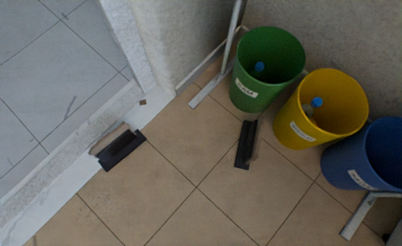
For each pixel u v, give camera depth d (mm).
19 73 1069
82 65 1083
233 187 924
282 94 1047
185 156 959
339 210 900
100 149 832
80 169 940
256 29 797
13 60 1090
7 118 1002
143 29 679
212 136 986
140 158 955
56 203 899
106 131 988
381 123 749
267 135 989
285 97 1043
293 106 758
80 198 906
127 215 889
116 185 922
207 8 736
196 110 1021
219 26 899
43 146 966
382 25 647
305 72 992
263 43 874
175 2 592
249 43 857
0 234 865
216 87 1055
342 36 755
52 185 919
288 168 949
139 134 962
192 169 944
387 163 834
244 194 917
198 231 875
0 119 1000
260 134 808
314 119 1006
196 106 1022
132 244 859
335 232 876
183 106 1026
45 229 869
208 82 1062
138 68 854
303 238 870
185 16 672
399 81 730
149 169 942
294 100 751
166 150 966
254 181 932
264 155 964
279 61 914
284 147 975
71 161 937
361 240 868
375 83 794
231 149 970
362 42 720
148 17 595
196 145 973
